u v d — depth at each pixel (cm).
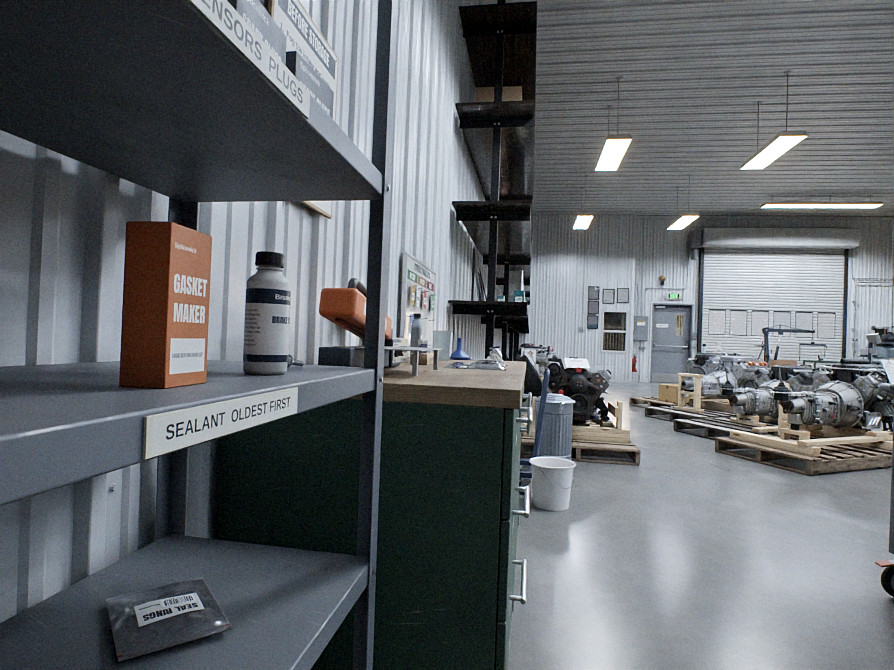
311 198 86.6
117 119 56.0
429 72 311.9
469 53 456.4
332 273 171.8
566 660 157.4
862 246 1281.8
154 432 33.7
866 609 193.6
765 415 585.0
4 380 46.7
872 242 1278.7
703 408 712.2
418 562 101.0
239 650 58.8
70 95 50.3
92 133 60.3
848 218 1286.8
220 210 109.0
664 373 1367.6
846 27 536.6
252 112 53.2
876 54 585.8
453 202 392.8
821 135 815.9
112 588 71.5
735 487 361.3
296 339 146.2
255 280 62.7
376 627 102.2
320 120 58.5
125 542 85.1
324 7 155.3
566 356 1353.2
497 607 101.4
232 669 55.4
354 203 189.9
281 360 63.8
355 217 190.4
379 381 84.0
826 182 1039.4
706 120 780.6
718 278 1330.5
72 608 65.9
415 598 101.0
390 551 102.0
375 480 83.7
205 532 104.3
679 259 1353.8
